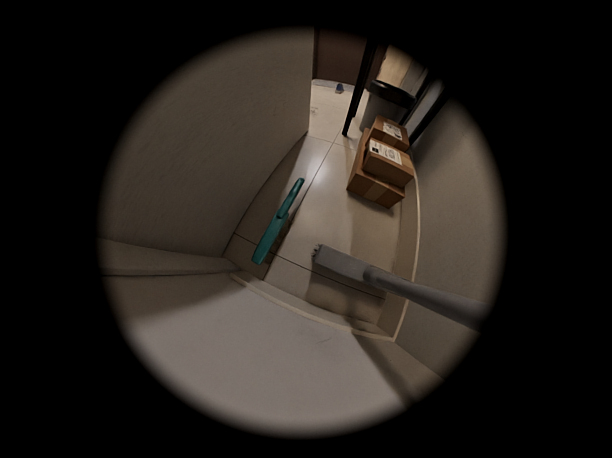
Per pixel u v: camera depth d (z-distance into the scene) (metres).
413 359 0.113
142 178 0.078
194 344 0.055
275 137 0.314
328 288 0.302
